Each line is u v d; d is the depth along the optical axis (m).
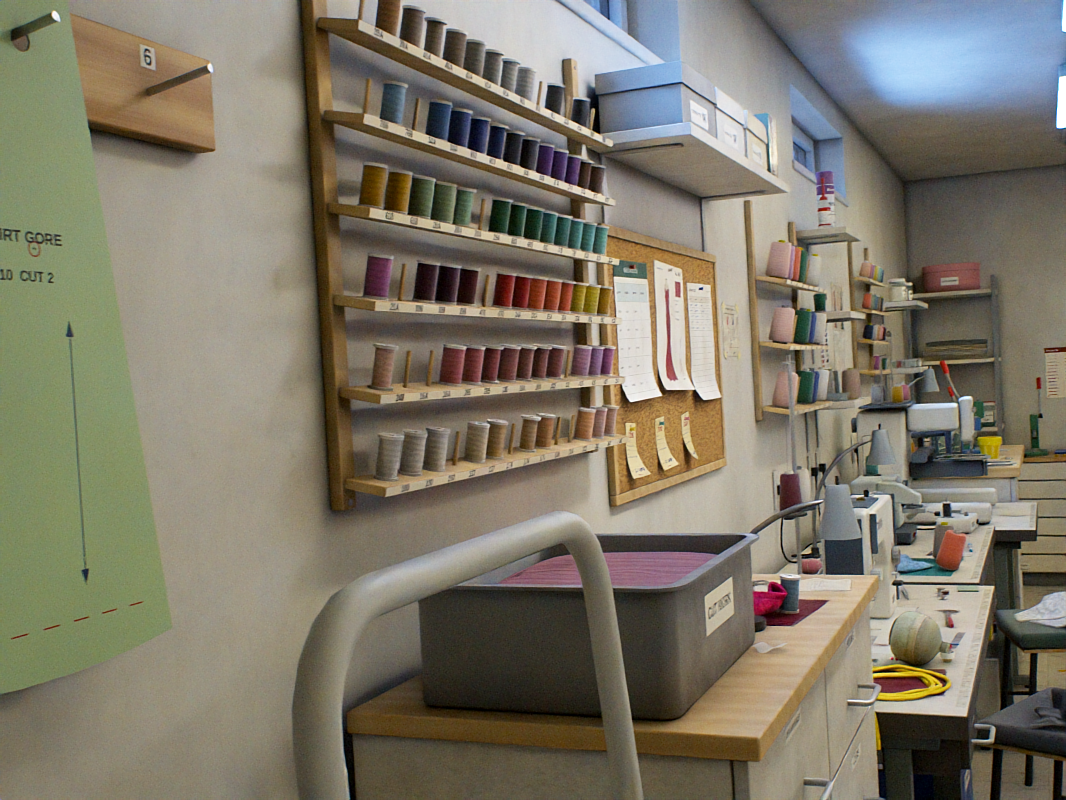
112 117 1.073
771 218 3.811
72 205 0.979
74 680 1.032
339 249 1.419
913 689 2.206
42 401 0.940
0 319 0.906
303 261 1.381
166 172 1.170
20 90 0.934
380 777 1.363
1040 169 7.304
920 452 4.603
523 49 2.007
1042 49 4.434
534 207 1.847
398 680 1.538
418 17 1.516
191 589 1.177
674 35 2.908
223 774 1.210
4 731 0.962
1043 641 3.765
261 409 1.295
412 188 1.522
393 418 1.555
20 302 0.924
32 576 0.923
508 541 0.758
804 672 1.426
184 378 1.181
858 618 1.815
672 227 2.777
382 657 1.504
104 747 1.061
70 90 0.982
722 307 3.171
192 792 1.166
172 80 1.104
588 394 2.177
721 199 3.072
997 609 4.312
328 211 1.400
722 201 3.228
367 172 1.408
